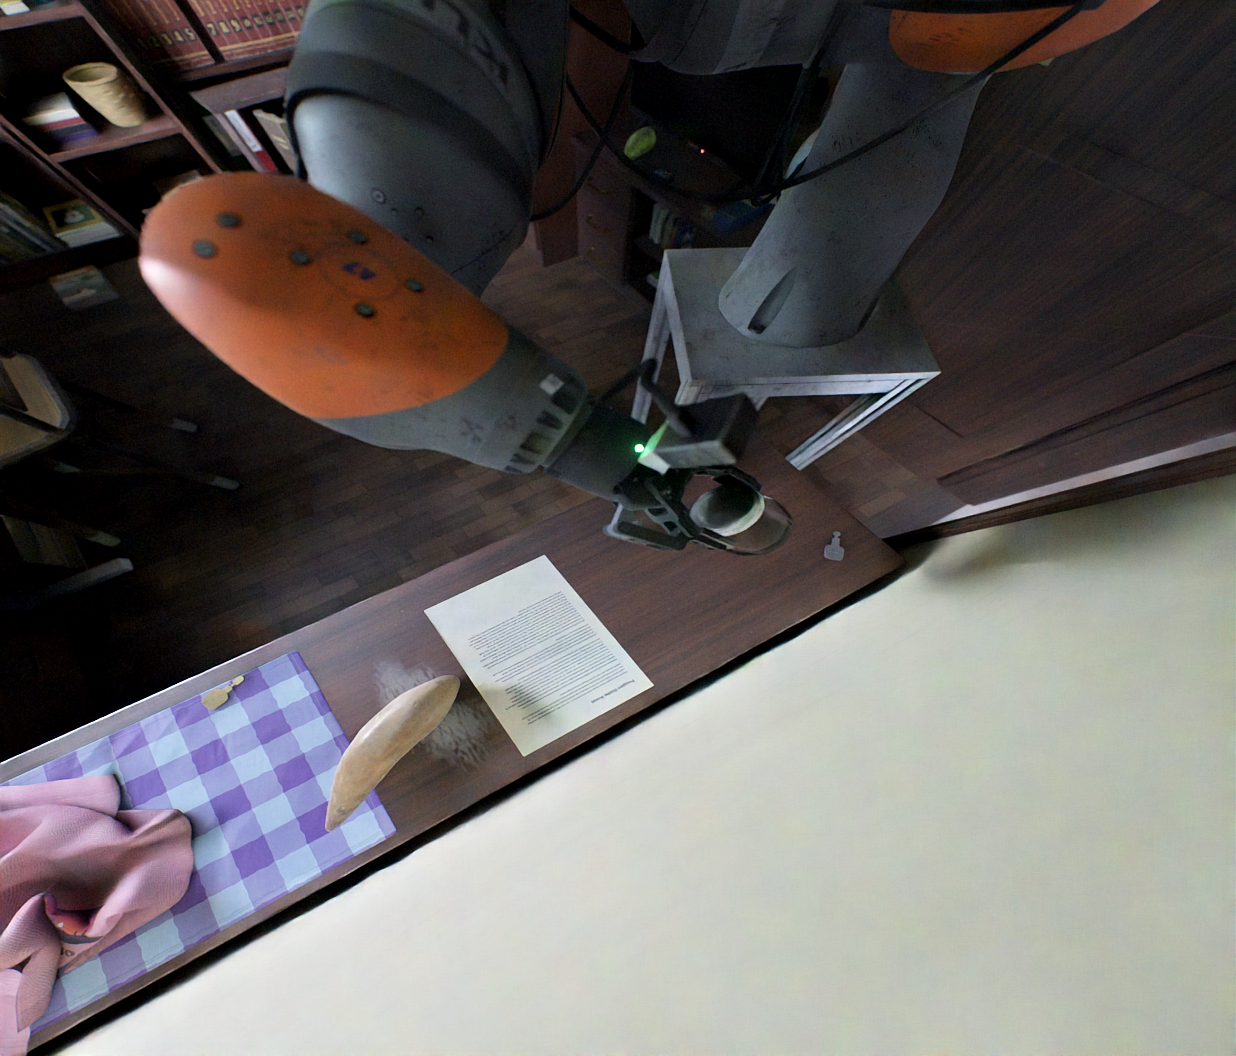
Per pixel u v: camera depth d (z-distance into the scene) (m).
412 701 0.364
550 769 0.408
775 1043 0.105
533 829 0.295
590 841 0.242
